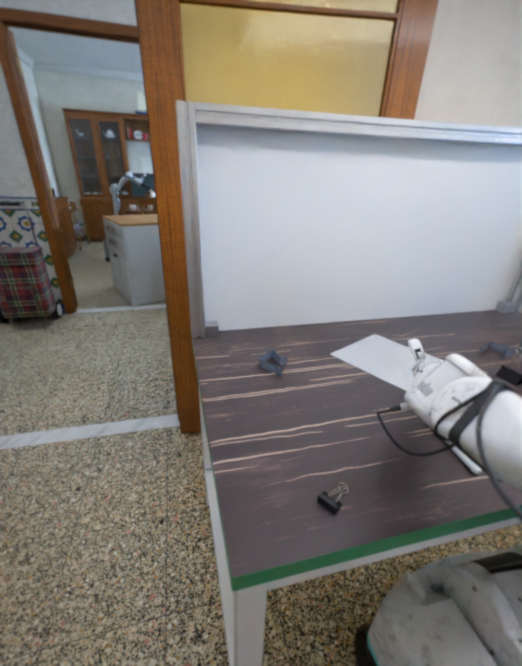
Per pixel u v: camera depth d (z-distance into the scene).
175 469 1.480
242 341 0.972
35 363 2.263
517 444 0.316
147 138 6.155
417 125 0.869
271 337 1.002
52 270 2.889
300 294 1.047
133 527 1.230
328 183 0.918
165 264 1.298
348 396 0.739
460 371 0.430
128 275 3.151
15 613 0.987
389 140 0.907
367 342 0.985
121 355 2.398
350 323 1.117
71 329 2.771
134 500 1.332
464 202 1.047
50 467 1.469
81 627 0.959
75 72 5.523
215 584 1.065
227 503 0.487
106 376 2.144
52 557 1.128
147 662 0.894
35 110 5.384
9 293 2.590
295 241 0.968
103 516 1.266
